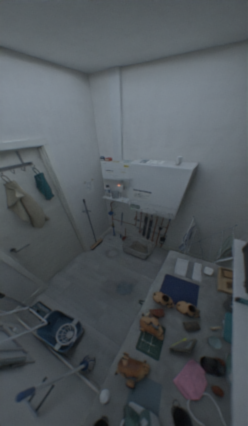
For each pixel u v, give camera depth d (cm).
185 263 126.1
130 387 65.4
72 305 171.1
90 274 205.8
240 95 91.3
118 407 63.2
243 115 96.6
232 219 151.2
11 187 107.6
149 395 65.6
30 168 119.1
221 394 62.3
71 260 225.3
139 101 118.3
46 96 103.2
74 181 157.6
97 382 119.5
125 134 142.3
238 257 83.6
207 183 137.9
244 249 84.4
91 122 144.8
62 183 143.2
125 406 59.4
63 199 156.1
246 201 132.7
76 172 154.8
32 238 148.4
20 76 87.6
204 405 63.1
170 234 212.8
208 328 86.4
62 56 89.7
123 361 70.2
